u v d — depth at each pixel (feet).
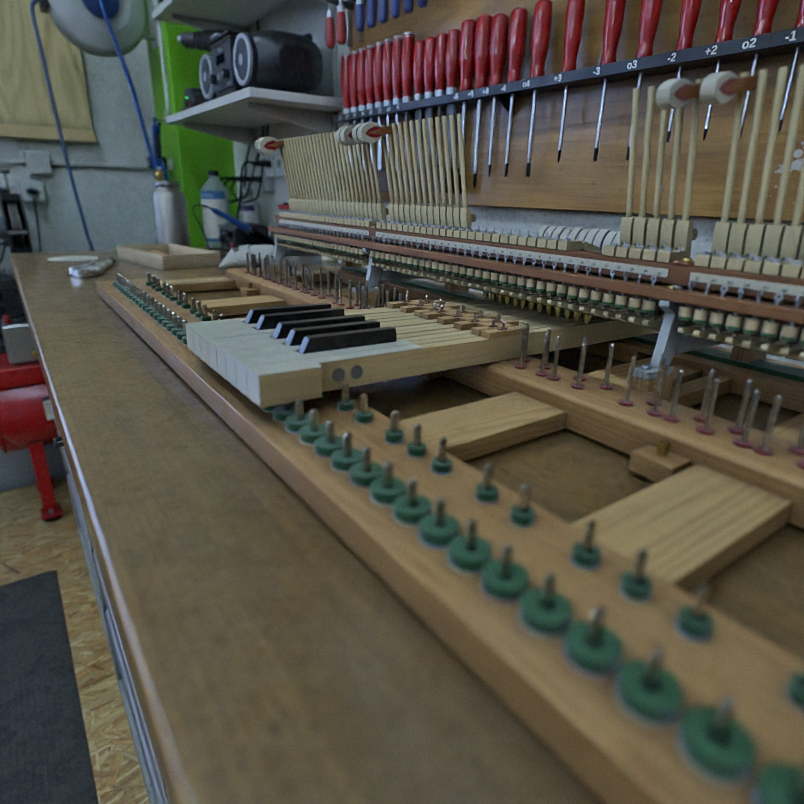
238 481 1.253
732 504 1.089
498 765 0.644
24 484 6.870
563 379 1.648
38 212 7.272
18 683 4.162
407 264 2.483
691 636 0.728
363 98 4.063
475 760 0.649
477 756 0.654
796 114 1.267
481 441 1.364
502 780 0.628
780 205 1.356
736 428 1.301
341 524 1.025
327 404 1.496
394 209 2.670
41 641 4.552
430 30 3.499
